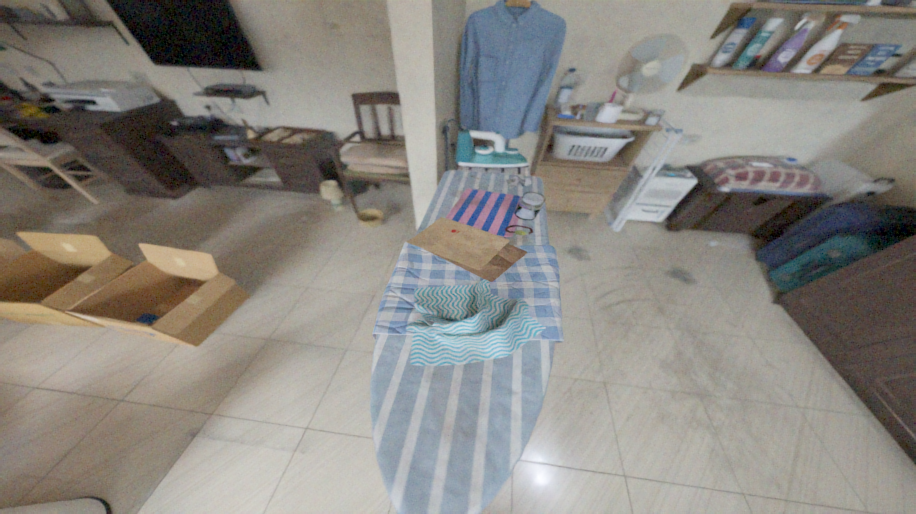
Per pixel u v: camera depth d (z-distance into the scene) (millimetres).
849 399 1291
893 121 1773
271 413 1189
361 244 2017
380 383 502
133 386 1257
